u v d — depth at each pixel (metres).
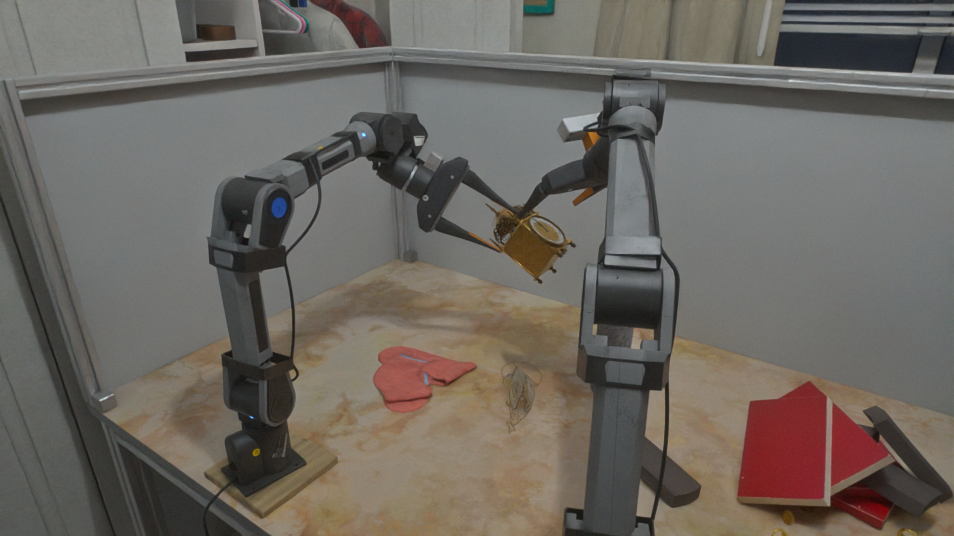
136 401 1.112
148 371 1.196
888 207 1.019
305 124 1.357
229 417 1.069
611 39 1.450
